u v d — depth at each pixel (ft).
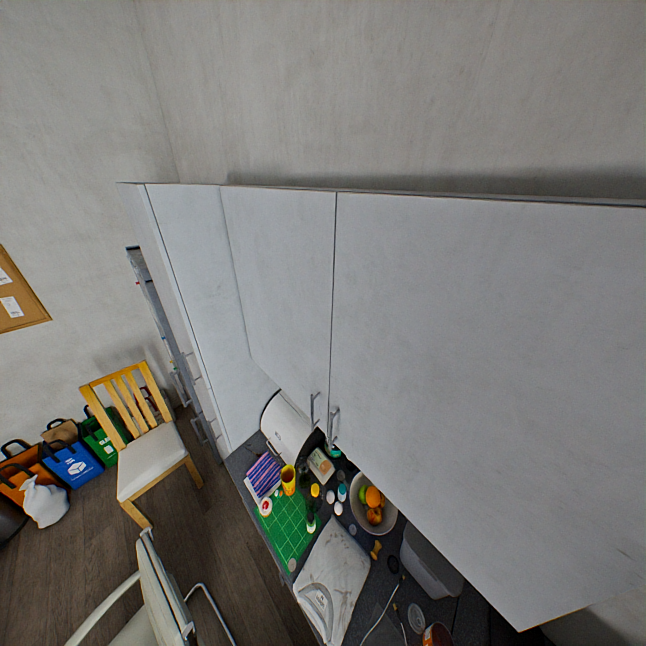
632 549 0.903
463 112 1.581
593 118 1.212
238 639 4.250
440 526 1.698
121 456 5.346
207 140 4.437
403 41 1.694
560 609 1.214
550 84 1.276
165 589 2.795
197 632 3.425
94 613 3.074
